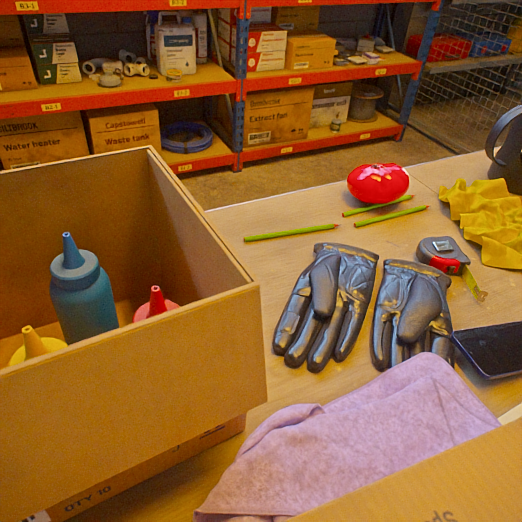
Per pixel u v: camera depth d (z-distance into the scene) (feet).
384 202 2.590
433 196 2.832
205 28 7.660
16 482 0.936
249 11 6.843
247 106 8.047
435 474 0.997
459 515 0.933
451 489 0.974
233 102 8.457
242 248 2.298
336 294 1.940
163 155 8.118
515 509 0.951
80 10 5.839
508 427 1.103
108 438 1.014
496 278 2.259
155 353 0.990
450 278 2.148
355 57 8.695
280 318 1.900
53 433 0.936
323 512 0.918
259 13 7.901
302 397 1.656
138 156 1.564
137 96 6.870
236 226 2.439
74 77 6.843
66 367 0.893
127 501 1.342
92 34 7.531
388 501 0.945
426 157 9.758
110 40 7.713
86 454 1.000
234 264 1.128
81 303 1.453
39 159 7.060
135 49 7.987
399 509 0.934
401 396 1.604
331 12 9.286
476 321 2.019
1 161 7.557
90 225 1.634
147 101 6.989
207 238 1.251
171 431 1.104
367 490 0.959
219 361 1.096
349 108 9.935
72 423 0.951
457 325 1.992
